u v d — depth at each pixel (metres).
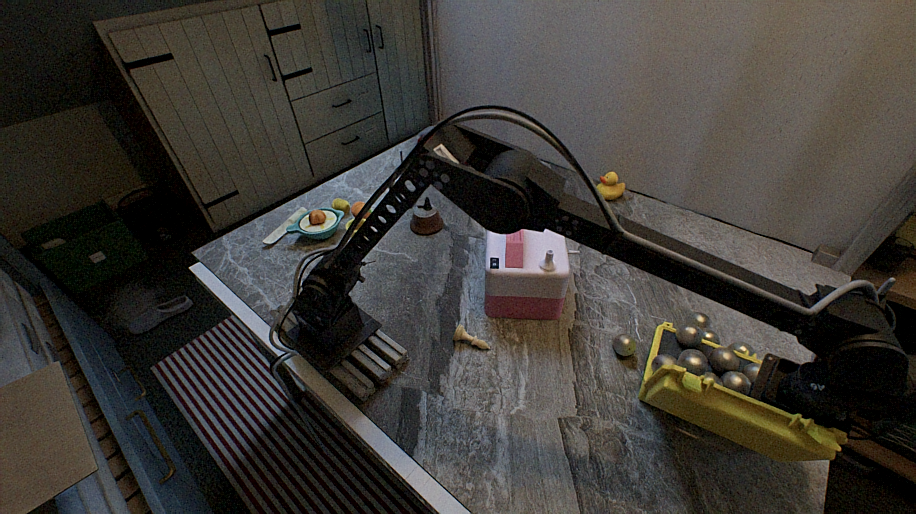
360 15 2.498
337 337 0.743
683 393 0.513
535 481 0.607
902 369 0.373
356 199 1.198
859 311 0.388
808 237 0.966
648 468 0.617
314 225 1.030
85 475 0.684
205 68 1.982
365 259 0.996
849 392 0.430
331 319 0.710
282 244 1.048
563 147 0.364
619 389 0.717
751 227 1.033
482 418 0.683
